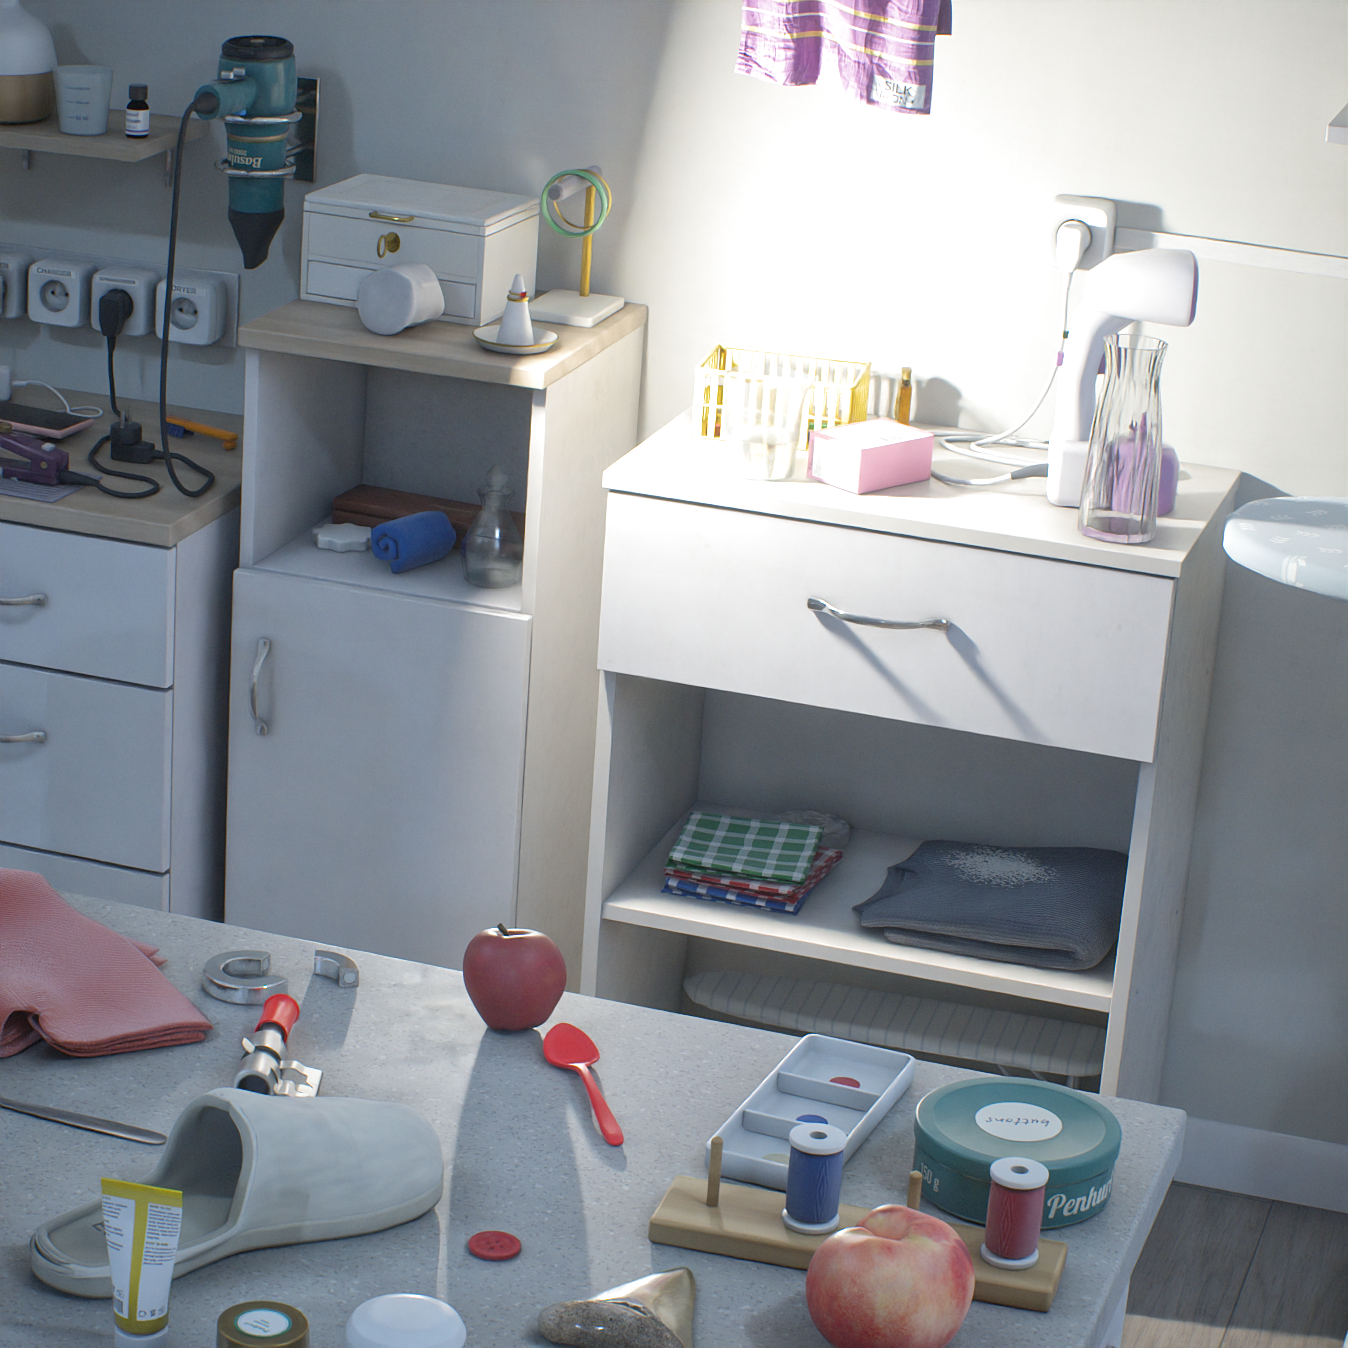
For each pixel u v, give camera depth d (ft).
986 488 12.371
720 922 12.743
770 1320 6.510
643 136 13.174
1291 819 13.190
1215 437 12.845
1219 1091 13.608
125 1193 6.111
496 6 13.196
